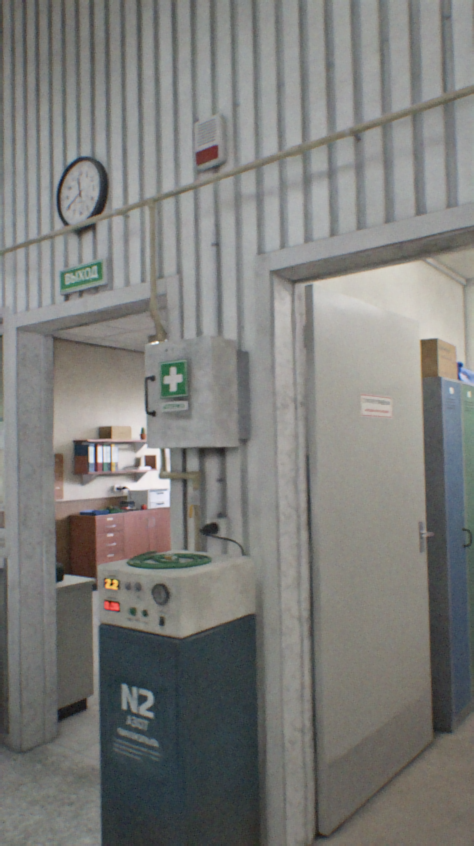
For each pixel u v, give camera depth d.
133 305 2.792
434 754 3.051
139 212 2.758
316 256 2.224
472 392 3.733
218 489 2.455
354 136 2.115
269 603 2.314
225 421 2.255
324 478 2.490
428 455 3.368
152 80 2.722
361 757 2.624
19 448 3.228
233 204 2.458
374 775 2.703
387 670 2.835
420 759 3.005
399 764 2.887
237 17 2.482
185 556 2.299
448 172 1.984
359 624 2.657
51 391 3.388
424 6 2.026
